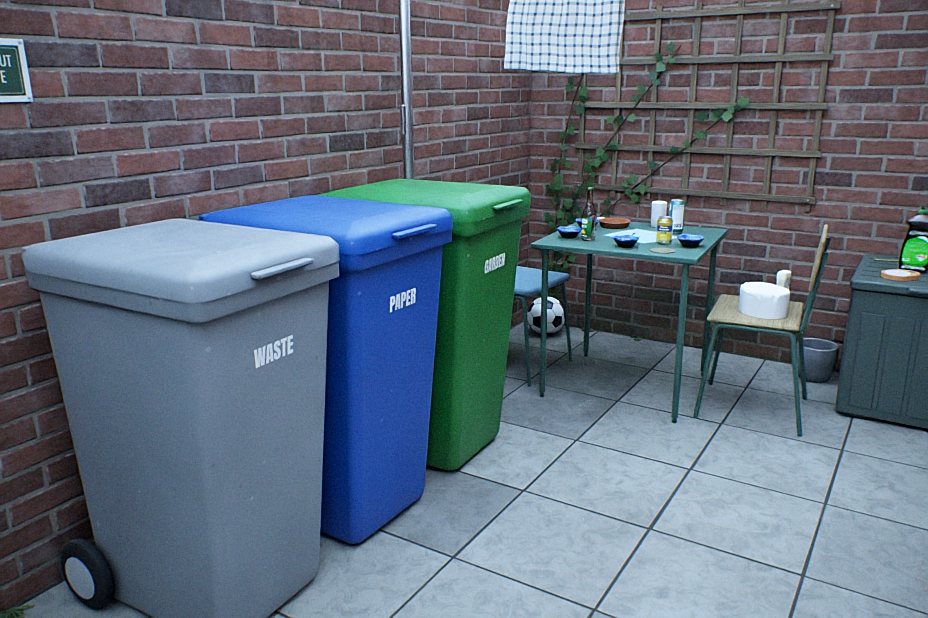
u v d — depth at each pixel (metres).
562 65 2.723
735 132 3.731
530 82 4.228
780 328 3.015
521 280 3.668
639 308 4.220
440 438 2.752
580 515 2.531
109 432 1.880
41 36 1.959
